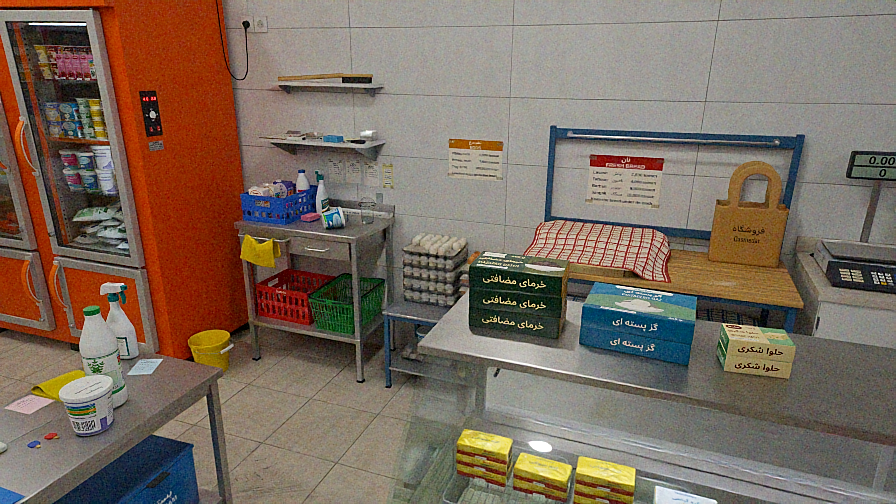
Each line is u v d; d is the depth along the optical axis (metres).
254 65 3.430
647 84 2.707
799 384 1.016
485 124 3.037
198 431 2.859
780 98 2.541
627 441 1.371
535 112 2.926
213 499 2.089
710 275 2.488
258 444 2.762
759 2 2.468
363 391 3.195
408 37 3.048
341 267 3.639
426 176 3.245
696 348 1.136
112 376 1.714
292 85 3.379
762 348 1.025
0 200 3.829
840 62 2.433
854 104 2.458
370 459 2.658
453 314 1.278
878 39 2.370
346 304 3.160
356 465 2.620
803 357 1.108
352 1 3.099
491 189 3.131
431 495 2.444
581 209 2.987
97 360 1.678
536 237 2.789
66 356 3.572
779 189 2.477
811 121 2.526
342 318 3.231
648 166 2.809
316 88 3.329
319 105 3.354
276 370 3.407
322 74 3.188
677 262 2.644
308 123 3.416
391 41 3.087
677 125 2.713
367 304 3.355
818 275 2.382
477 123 3.050
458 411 3.018
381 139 3.266
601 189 2.920
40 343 3.733
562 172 2.966
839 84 2.455
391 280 3.479
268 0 3.274
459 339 1.164
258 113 3.519
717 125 2.655
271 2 3.271
